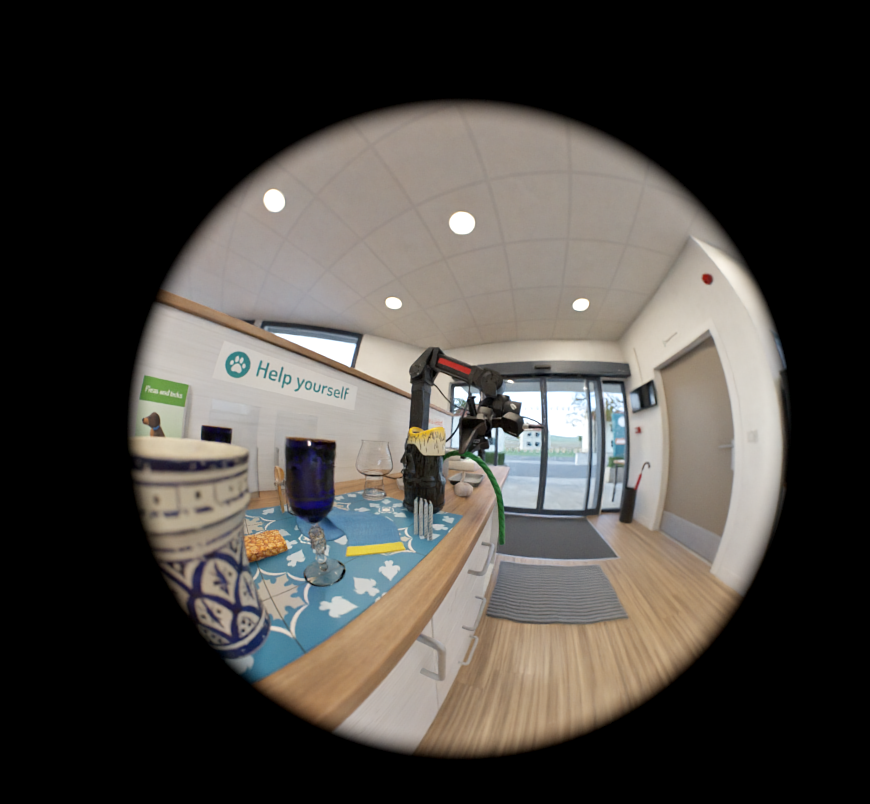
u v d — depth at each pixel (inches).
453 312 78.45
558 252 35.44
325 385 15.51
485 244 38.40
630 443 71.13
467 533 9.55
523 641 16.12
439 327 92.08
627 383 72.10
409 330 94.36
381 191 16.36
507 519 80.45
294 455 3.65
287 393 11.38
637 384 62.25
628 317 52.72
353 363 90.02
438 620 6.05
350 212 20.31
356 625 2.42
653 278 25.82
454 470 34.45
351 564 5.11
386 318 80.89
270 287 34.84
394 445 27.56
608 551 39.09
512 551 51.24
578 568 35.40
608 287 41.95
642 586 18.23
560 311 66.36
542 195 16.75
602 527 57.44
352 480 18.99
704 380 21.12
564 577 33.18
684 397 32.39
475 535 9.54
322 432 15.49
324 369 15.14
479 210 25.50
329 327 79.38
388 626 2.72
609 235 20.79
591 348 81.52
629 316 51.77
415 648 3.73
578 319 68.24
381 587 4.30
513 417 13.68
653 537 35.64
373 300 65.30
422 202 22.45
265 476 9.14
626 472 70.90
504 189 17.48
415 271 51.13
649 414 53.97
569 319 70.30
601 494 72.60
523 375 96.02
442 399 115.21
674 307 24.24
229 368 5.66
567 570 35.90
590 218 18.36
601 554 38.82
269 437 9.81
